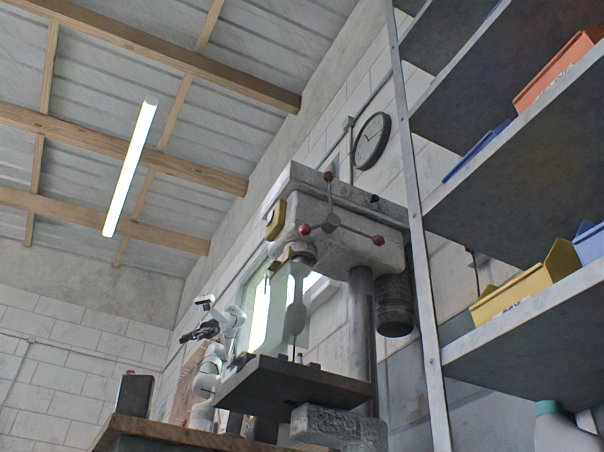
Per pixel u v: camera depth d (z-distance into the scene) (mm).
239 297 3309
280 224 1337
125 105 3693
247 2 3083
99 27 2971
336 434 1068
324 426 1065
